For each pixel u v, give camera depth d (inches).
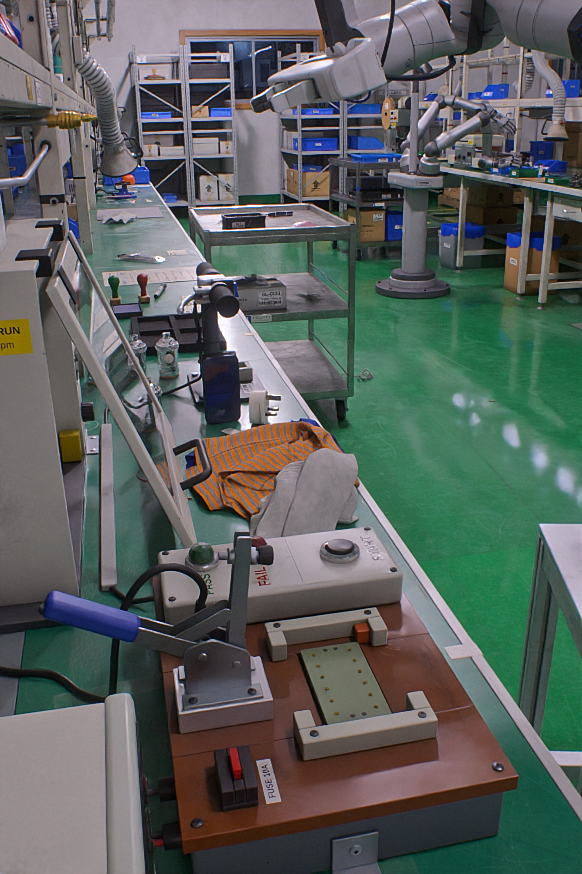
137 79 363.67
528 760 22.74
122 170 135.17
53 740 12.85
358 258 273.74
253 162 434.51
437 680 22.73
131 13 394.67
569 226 270.27
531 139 462.05
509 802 21.36
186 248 109.16
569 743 65.61
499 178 215.35
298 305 128.02
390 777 19.42
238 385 47.40
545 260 200.87
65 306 26.24
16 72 30.00
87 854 10.81
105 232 125.84
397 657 23.73
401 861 19.72
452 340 180.03
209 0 399.87
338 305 127.55
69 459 41.77
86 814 11.45
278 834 18.36
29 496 28.34
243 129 426.98
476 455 120.72
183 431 46.84
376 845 19.35
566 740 65.94
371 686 22.32
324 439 41.54
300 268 264.08
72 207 137.44
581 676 73.41
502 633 79.82
